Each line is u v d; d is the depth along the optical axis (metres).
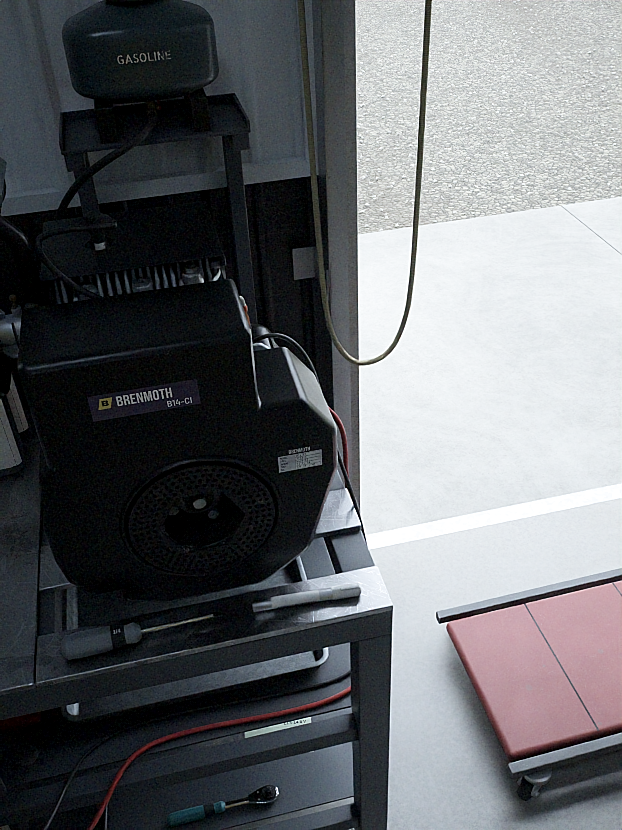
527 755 1.606
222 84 1.286
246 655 1.106
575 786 1.645
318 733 1.289
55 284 0.995
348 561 1.194
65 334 0.912
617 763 1.679
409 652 1.912
